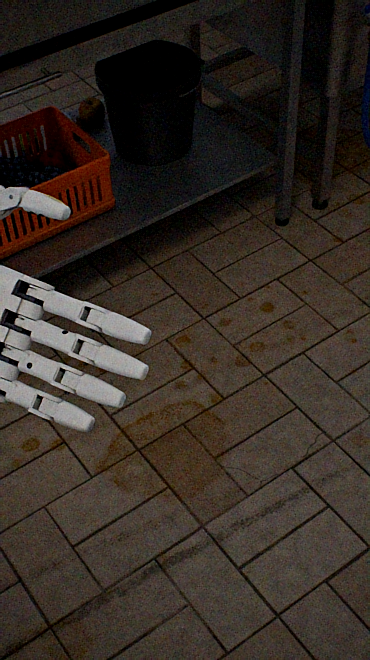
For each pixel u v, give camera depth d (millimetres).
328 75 2234
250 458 1950
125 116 2259
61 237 2178
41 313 529
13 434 2020
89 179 2306
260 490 1891
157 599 1722
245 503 1869
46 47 1838
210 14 1902
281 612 1697
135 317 2274
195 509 1863
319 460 1940
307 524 1828
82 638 1672
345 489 1885
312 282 2344
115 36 1786
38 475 1937
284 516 1843
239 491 1890
